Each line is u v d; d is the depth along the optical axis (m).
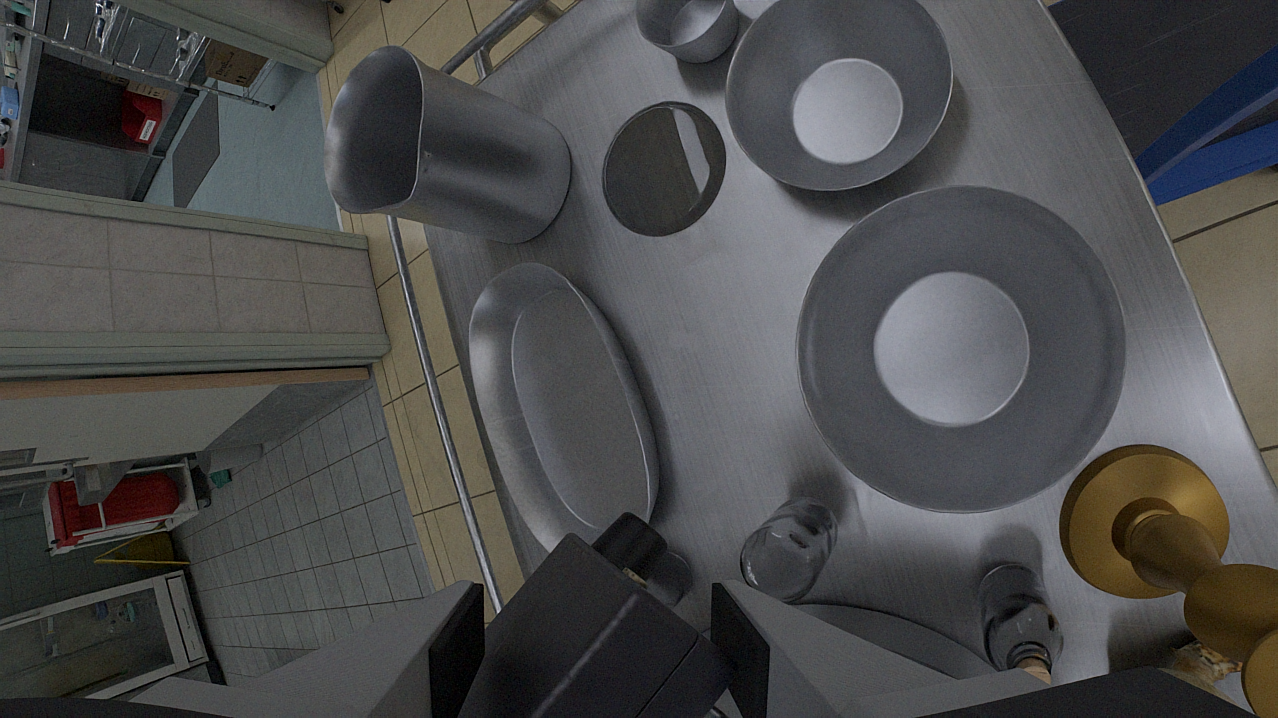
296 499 2.360
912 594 0.309
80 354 1.067
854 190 0.321
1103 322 0.219
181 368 1.356
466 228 0.398
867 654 0.066
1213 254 0.778
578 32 0.421
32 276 1.027
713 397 0.374
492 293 0.428
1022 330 0.274
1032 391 0.265
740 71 0.313
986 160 0.281
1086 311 0.229
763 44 0.311
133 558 3.297
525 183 0.388
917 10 0.255
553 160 0.406
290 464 2.371
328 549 2.232
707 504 0.378
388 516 1.979
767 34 0.307
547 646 0.085
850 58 0.314
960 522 0.295
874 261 0.289
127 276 1.223
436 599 0.090
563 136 0.431
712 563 0.377
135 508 2.595
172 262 1.345
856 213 0.322
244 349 1.455
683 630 0.076
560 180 0.417
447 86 0.323
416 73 0.352
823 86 0.324
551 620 0.092
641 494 0.401
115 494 2.523
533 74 0.445
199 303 1.385
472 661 0.090
